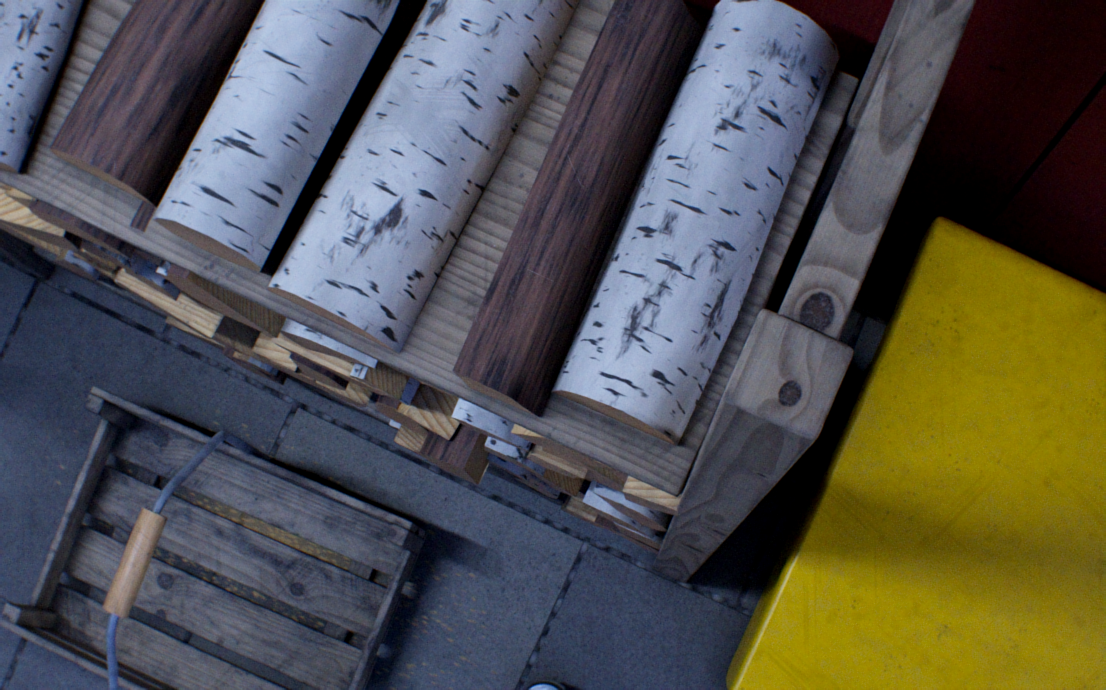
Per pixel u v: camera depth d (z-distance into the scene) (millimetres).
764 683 1269
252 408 1943
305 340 1254
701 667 1868
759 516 1902
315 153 1117
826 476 1292
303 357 1377
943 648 1263
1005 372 1284
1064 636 1257
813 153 1158
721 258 1100
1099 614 1257
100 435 1853
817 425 667
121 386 1952
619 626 1881
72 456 1936
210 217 1070
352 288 1097
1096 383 1278
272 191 1089
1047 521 1268
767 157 1119
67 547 1860
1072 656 1254
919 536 1274
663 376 1084
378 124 1121
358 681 1790
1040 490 1272
